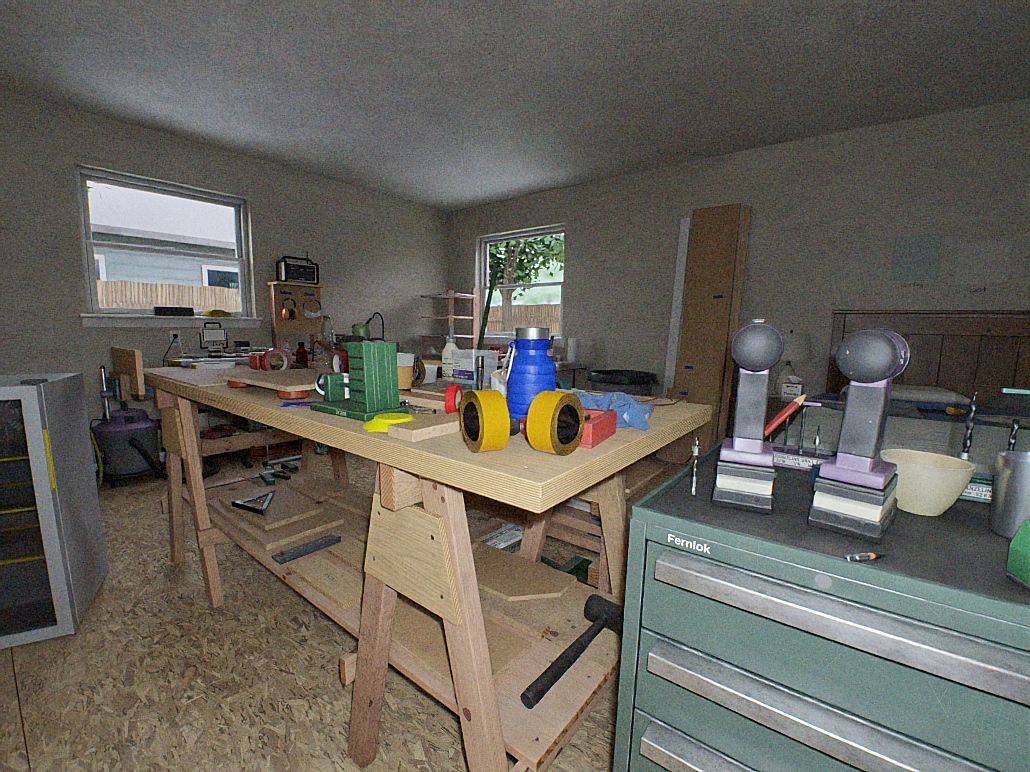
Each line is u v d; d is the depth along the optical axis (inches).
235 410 42.90
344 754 41.90
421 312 203.36
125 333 121.07
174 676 50.59
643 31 79.47
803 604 16.75
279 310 148.49
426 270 203.09
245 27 78.91
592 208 163.55
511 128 120.65
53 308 108.88
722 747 20.38
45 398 53.51
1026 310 96.00
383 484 29.75
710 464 30.70
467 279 205.91
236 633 58.50
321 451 143.16
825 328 123.31
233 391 48.04
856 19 73.47
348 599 45.54
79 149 109.19
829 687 17.41
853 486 19.42
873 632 15.25
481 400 24.15
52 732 42.29
